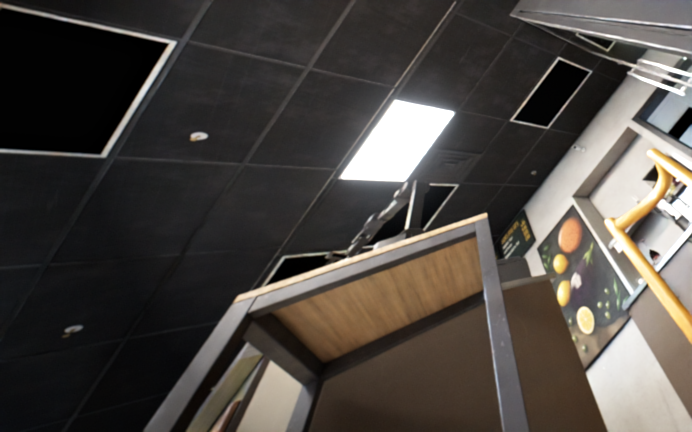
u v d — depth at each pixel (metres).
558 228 2.977
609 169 3.239
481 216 0.666
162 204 1.852
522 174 3.380
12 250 1.616
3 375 1.851
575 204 3.002
